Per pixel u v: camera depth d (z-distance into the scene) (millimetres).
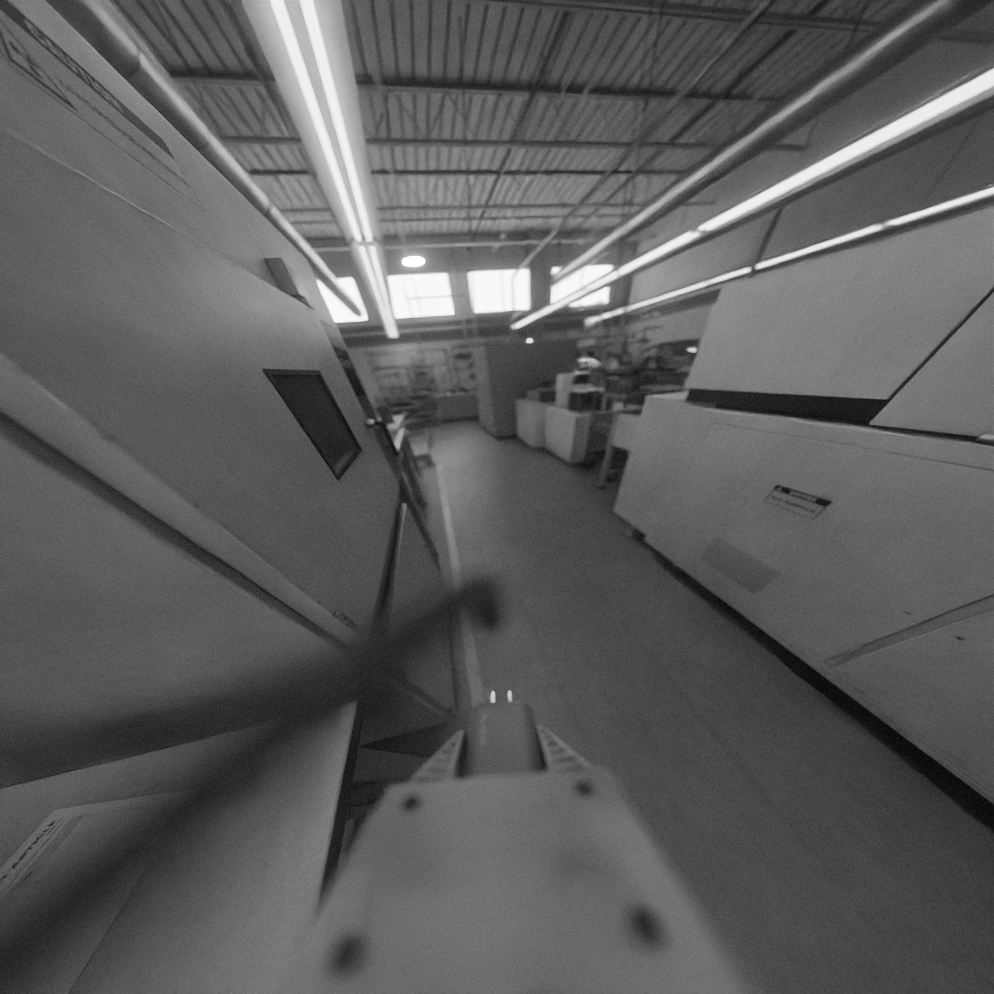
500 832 80
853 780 697
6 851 234
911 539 562
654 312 8207
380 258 2783
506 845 76
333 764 268
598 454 2578
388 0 2620
